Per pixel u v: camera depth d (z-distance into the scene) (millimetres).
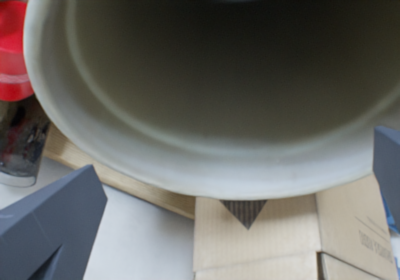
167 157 289
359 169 252
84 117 231
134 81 279
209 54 336
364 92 258
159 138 290
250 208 417
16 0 374
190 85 318
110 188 641
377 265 461
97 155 242
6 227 51
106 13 236
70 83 214
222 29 350
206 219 457
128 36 272
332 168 270
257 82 327
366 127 257
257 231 395
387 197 61
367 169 247
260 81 327
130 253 620
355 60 268
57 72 195
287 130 302
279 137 303
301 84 308
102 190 77
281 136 302
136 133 277
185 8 338
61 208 63
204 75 327
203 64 331
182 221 752
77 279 65
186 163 294
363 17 255
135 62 281
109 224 610
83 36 213
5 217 55
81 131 227
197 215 472
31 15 141
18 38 349
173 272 679
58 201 63
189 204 732
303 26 319
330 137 280
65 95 209
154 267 648
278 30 337
